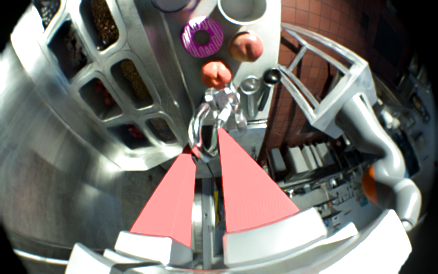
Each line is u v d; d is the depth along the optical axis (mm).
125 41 153
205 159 89
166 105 298
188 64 309
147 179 676
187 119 387
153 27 174
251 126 517
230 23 217
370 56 539
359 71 209
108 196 324
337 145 2354
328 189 2154
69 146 211
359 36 439
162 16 197
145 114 313
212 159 96
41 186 88
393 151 124
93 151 308
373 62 572
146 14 140
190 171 77
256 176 50
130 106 284
